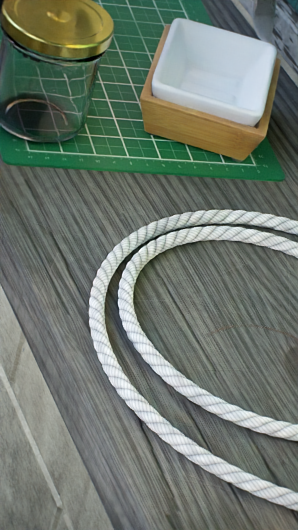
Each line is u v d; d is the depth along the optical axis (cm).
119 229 109.7
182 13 136.6
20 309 104.4
